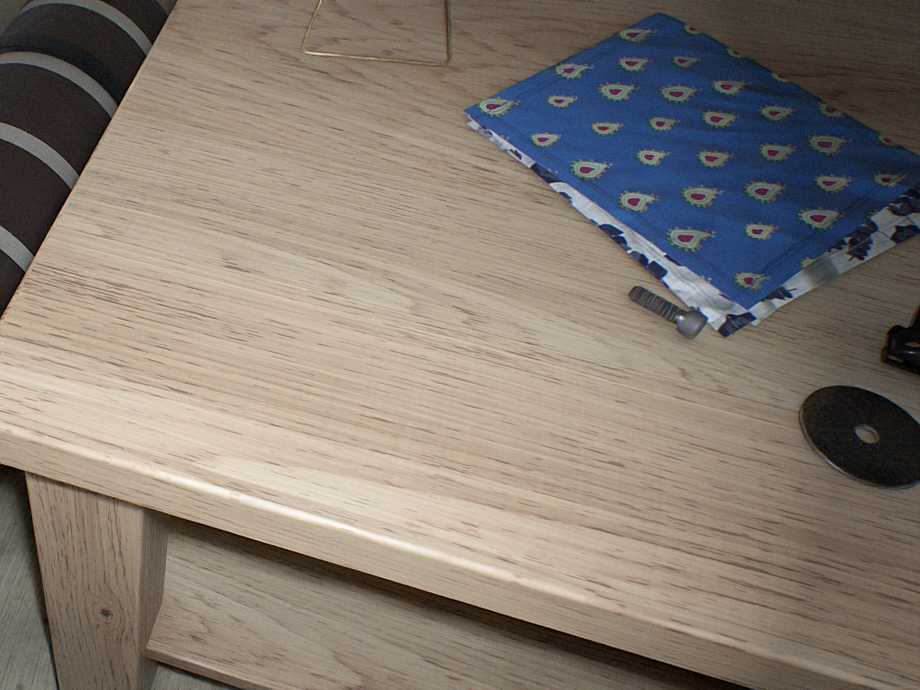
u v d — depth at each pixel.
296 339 0.416
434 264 0.445
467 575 0.358
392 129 0.504
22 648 0.772
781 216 0.464
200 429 0.387
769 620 0.343
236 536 0.681
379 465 0.378
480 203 0.471
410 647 0.635
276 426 0.388
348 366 0.408
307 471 0.376
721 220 0.462
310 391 0.399
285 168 0.483
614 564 0.355
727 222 0.461
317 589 0.658
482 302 0.432
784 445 0.389
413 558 0.360
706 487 0.376
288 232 0.456
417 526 0.362
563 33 0.561
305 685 0.618
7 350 0.409
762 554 0.359
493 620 0.648
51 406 0.392
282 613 0.647
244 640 0.635
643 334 0.423
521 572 0.352
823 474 0.381
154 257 0.444
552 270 0.445
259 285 0.435
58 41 0.930
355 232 0.457
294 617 0.646
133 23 0.995
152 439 0.383
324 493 0.370
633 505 0.370
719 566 0.355
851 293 0.441
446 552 0.356
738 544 0.361
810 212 0.467
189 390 0.398
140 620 0.555
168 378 0.402
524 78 0.534
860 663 0.334
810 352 0.419
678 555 0.358
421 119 0.510
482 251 0.451
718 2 0.585
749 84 0.528
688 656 0.352
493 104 0.512
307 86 0.525
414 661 0.629
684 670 0.630
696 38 0.554
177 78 0.526
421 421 0.391
